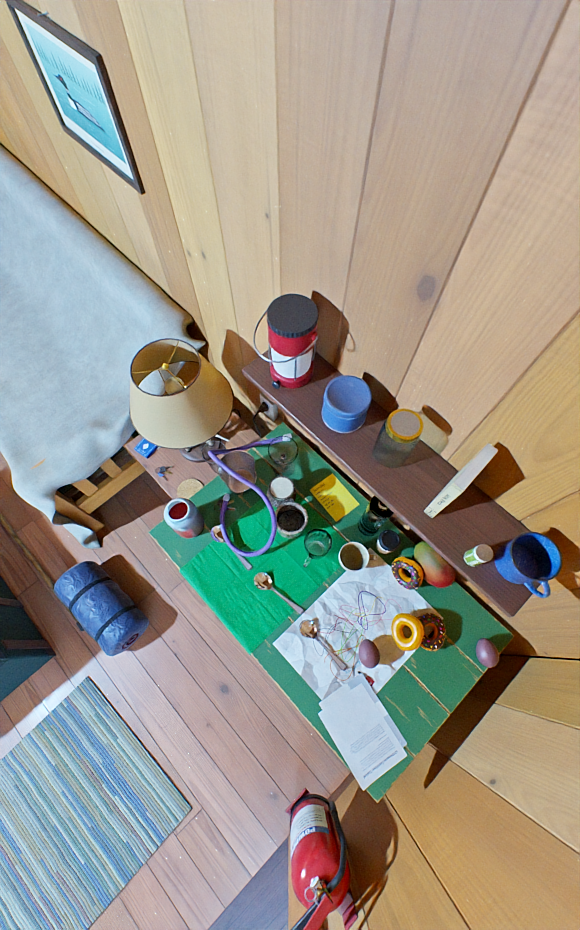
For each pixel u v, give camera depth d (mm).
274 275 975
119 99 971
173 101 832
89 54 912
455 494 764
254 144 744
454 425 847
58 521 1758
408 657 1235
